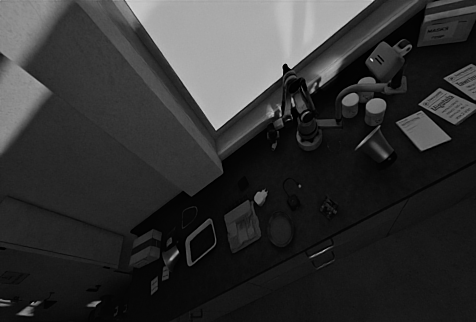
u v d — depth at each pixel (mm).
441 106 759
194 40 882
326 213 807
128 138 823
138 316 1159
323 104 1088
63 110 796
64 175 1008
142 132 822
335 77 1032
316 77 1011
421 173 702
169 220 1401
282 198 971
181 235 1262
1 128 779
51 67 590
